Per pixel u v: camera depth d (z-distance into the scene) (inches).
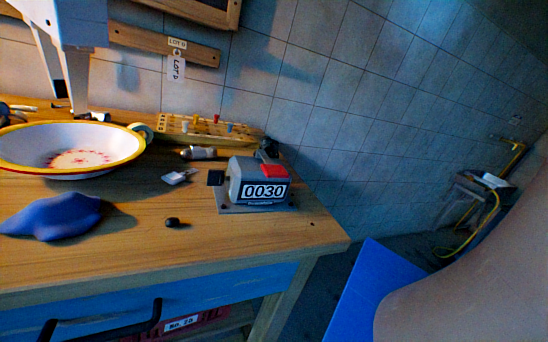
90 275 9.81
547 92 66.31
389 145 51.02
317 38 32.26
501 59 50.39
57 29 9.54
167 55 25.80
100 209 13.13
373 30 34.93
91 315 11.65
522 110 66.18
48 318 10.71
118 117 25.12
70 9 9.43
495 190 63.87
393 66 39.98
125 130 18.98
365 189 56.41
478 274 7.72
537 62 56.37
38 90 23.84
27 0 9.91
